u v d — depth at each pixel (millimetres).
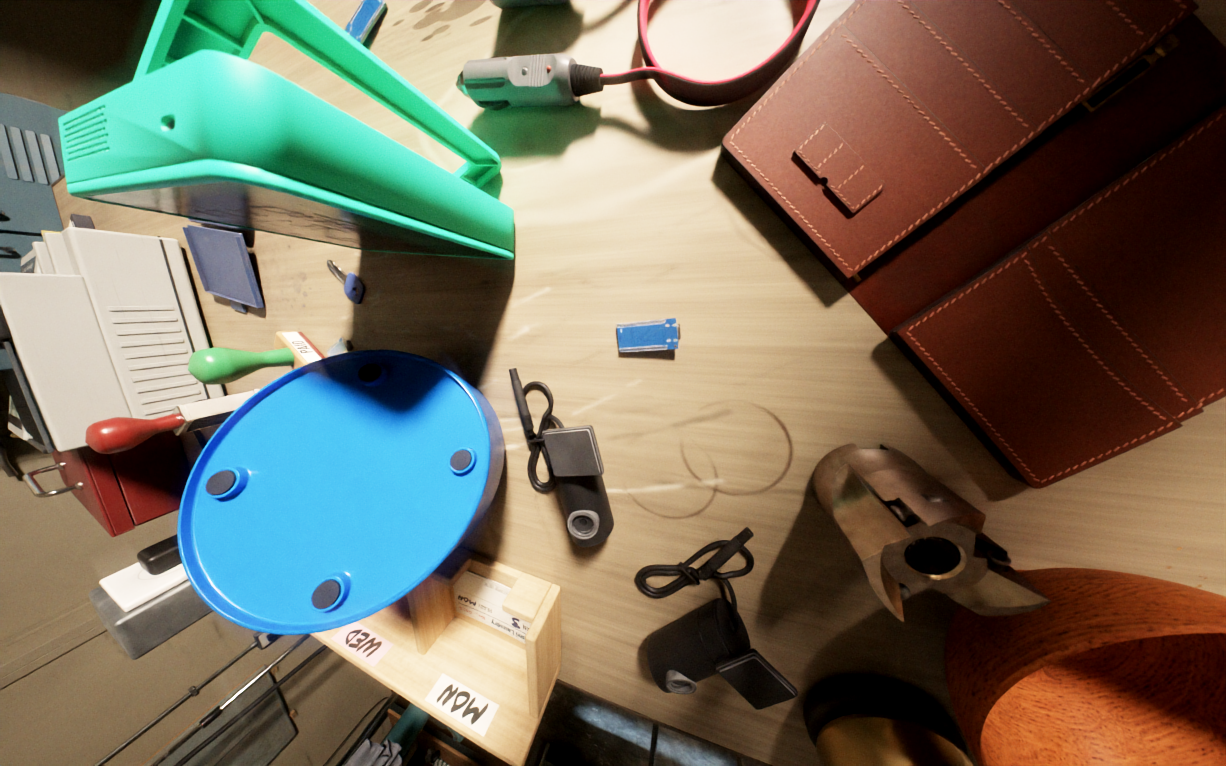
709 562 161
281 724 1431
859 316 124
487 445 151
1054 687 116
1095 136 92
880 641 149
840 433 136
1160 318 92
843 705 150
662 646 170
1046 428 105
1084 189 95
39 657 837
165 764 1059
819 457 141
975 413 111
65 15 851
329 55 86
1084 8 85
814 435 139
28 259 276
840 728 143
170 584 253
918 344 113
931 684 145
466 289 187
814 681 165
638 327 153
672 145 134
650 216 143
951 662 107
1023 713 115
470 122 163
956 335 108
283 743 1434
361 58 88
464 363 200
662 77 117
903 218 107
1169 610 74
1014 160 99
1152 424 95
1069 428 103
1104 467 108
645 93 133
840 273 118
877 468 115
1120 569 111
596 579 202
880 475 110
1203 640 91
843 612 152
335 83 188
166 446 398
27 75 802
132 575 258
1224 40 78
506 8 139
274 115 65
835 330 128
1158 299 91
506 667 222
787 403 140
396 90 104
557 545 207
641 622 197
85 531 1005
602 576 199
